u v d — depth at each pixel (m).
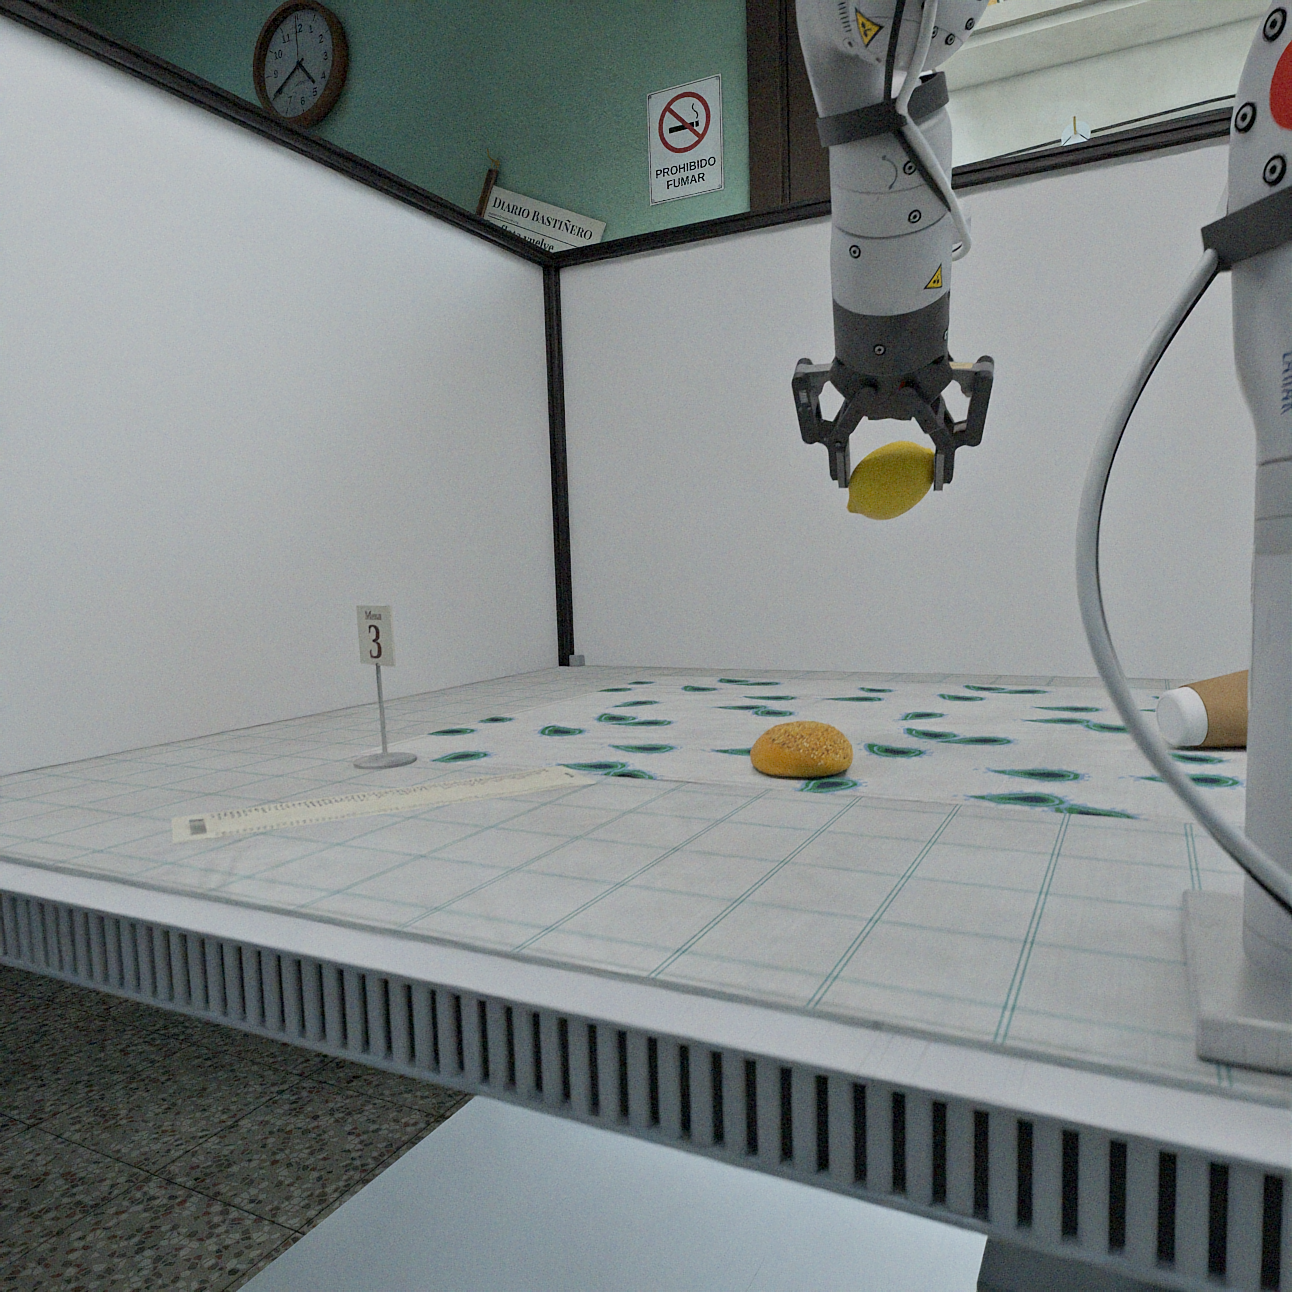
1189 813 0.580
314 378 1.106
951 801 0.626
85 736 0.873
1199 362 1.143
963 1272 1.010
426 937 0.427
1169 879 0.468
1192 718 0.743
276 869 0.528
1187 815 0.576
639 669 1.488
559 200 1.903
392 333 1.218
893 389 0.671
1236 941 0.353
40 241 0.831
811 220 1.335
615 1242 1.071
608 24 1.819
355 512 1.166
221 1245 1.415
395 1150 1.634
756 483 1.409
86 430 0.870
